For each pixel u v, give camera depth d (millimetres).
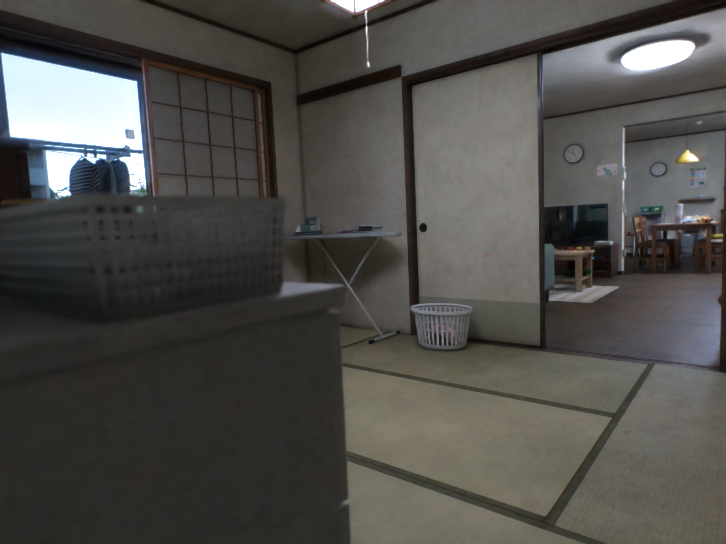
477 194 3315
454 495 1489
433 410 2181
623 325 3731
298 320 462
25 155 1030
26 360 285
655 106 6485
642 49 4382
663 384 2382
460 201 3400
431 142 3496
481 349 3196
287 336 451
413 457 1747
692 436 1813
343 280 3782
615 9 2663
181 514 370
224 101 3579
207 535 388
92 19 2906
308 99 4128
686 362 2716
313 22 3636
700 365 2660
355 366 2932
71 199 335
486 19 3118
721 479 1512
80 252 344
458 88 3323
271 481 440
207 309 383
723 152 9144
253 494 424
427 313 3189
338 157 4014
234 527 409
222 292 416
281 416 448
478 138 3270
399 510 1424
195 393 377
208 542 389
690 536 1252
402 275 3732
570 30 2808
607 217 6777
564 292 5511
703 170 9362
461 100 3319
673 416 2000
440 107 3423
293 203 4218
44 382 296
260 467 429
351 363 3003
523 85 3048
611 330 3584
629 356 2882
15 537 286
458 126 3352
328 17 3562
